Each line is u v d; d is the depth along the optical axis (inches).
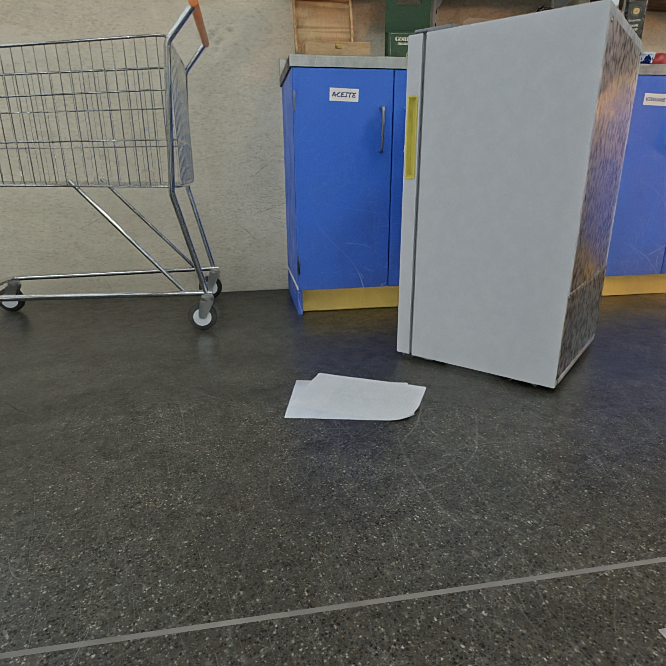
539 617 24.82
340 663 22.60
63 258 84.44
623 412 45.37
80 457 38.92
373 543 29.79
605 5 38.79
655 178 77.83
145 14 75.68
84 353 60.94
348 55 67.23
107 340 65.51
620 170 55.84
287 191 82.25
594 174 45.42
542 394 49.06
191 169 76.87
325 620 24.75
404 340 58.02
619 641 23.54
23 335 67.74
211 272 84.62
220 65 79.42
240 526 31.29
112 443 40.88
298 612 25.20
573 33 40.51
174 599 26.02
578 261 46.89
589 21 39.67
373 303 79.46
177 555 28.98
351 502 33.45
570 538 30.07
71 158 80.01
